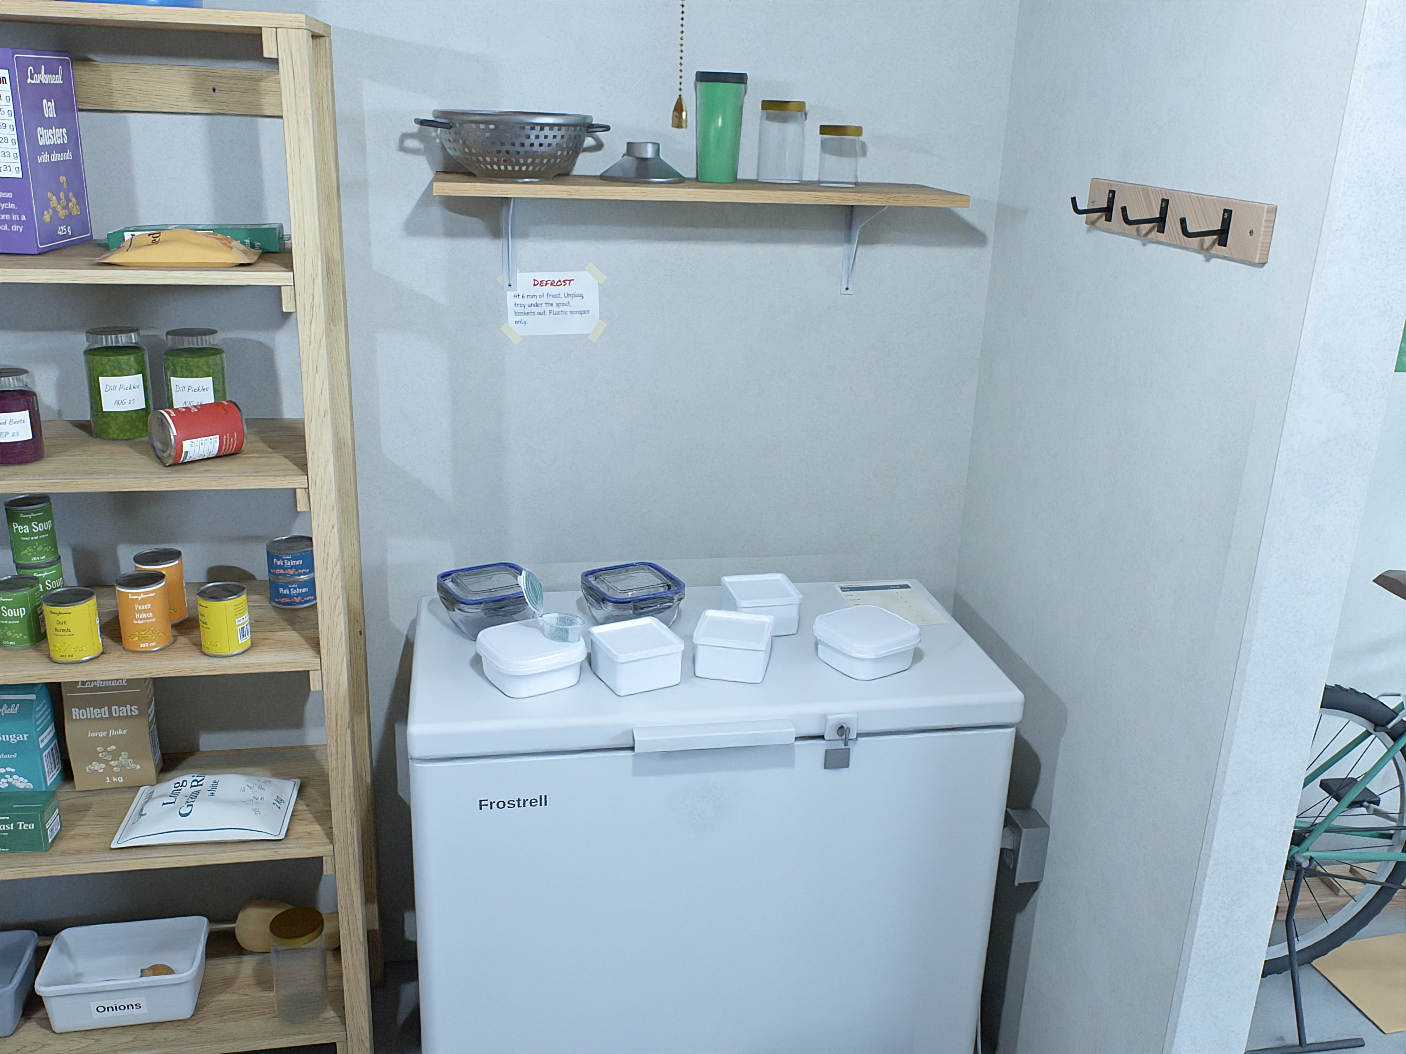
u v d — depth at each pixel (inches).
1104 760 76.39
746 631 77.56
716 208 86.18
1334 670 109.24
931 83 86.10
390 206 82.19
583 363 88.00
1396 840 99.91
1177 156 66.96
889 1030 83.60
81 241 76.52
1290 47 57.65
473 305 85.28
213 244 70.16
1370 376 57.95
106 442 77.76
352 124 80.14
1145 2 69.73
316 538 74.12
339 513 75.37
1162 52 68.16
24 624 75.97
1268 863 66.59
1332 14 54.83
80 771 85.40
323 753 92.01
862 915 80.04
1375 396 58.35
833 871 78.49
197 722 91.43
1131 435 72.31
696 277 87.49
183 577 80.89
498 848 73.48
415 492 88.81
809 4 82.91
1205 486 65.15
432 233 83.24
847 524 95.92
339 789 79.75
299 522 87.97
